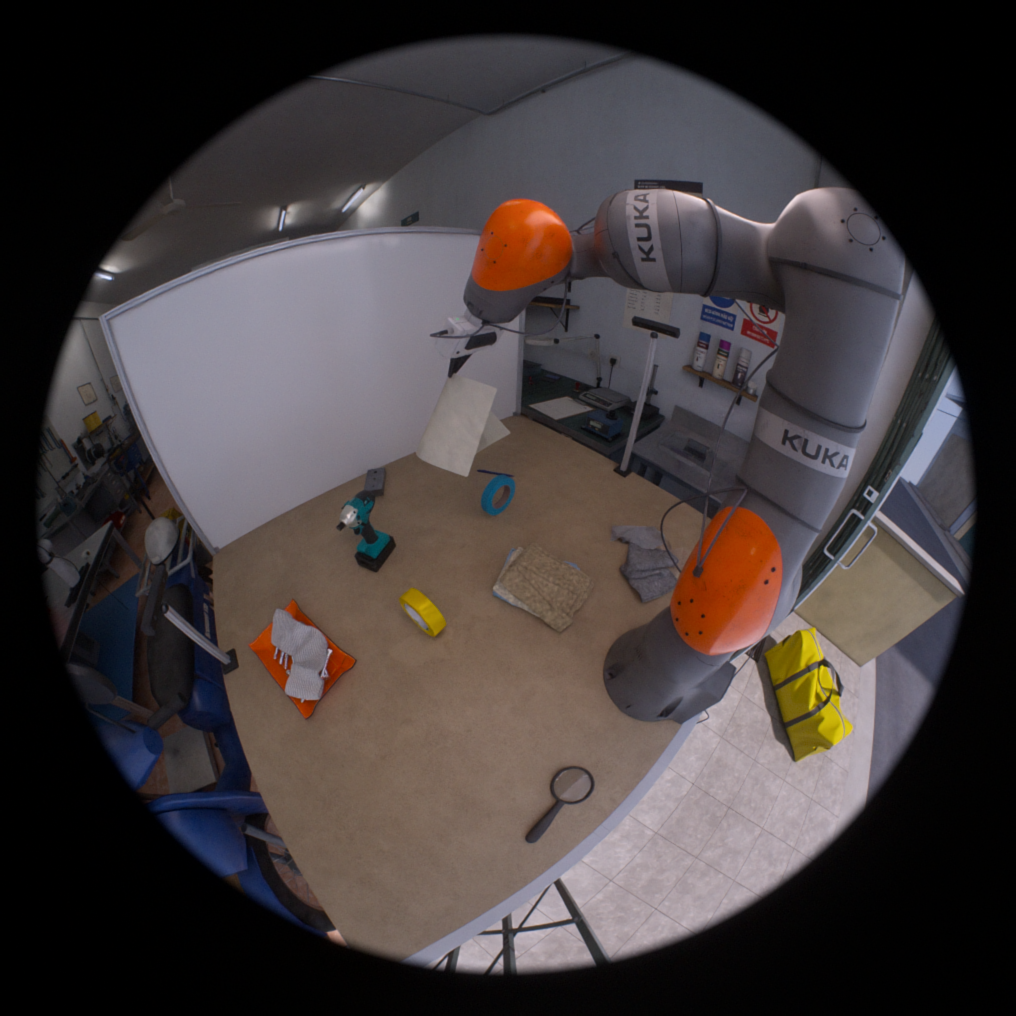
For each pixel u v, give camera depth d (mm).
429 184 1874
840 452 154
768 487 226
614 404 1584
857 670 881
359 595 708
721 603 257
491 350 1220
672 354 1419
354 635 620
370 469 1089
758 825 466
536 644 634
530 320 2067
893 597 684
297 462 890
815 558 572
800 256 95
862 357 94
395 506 977
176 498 561
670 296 1232
